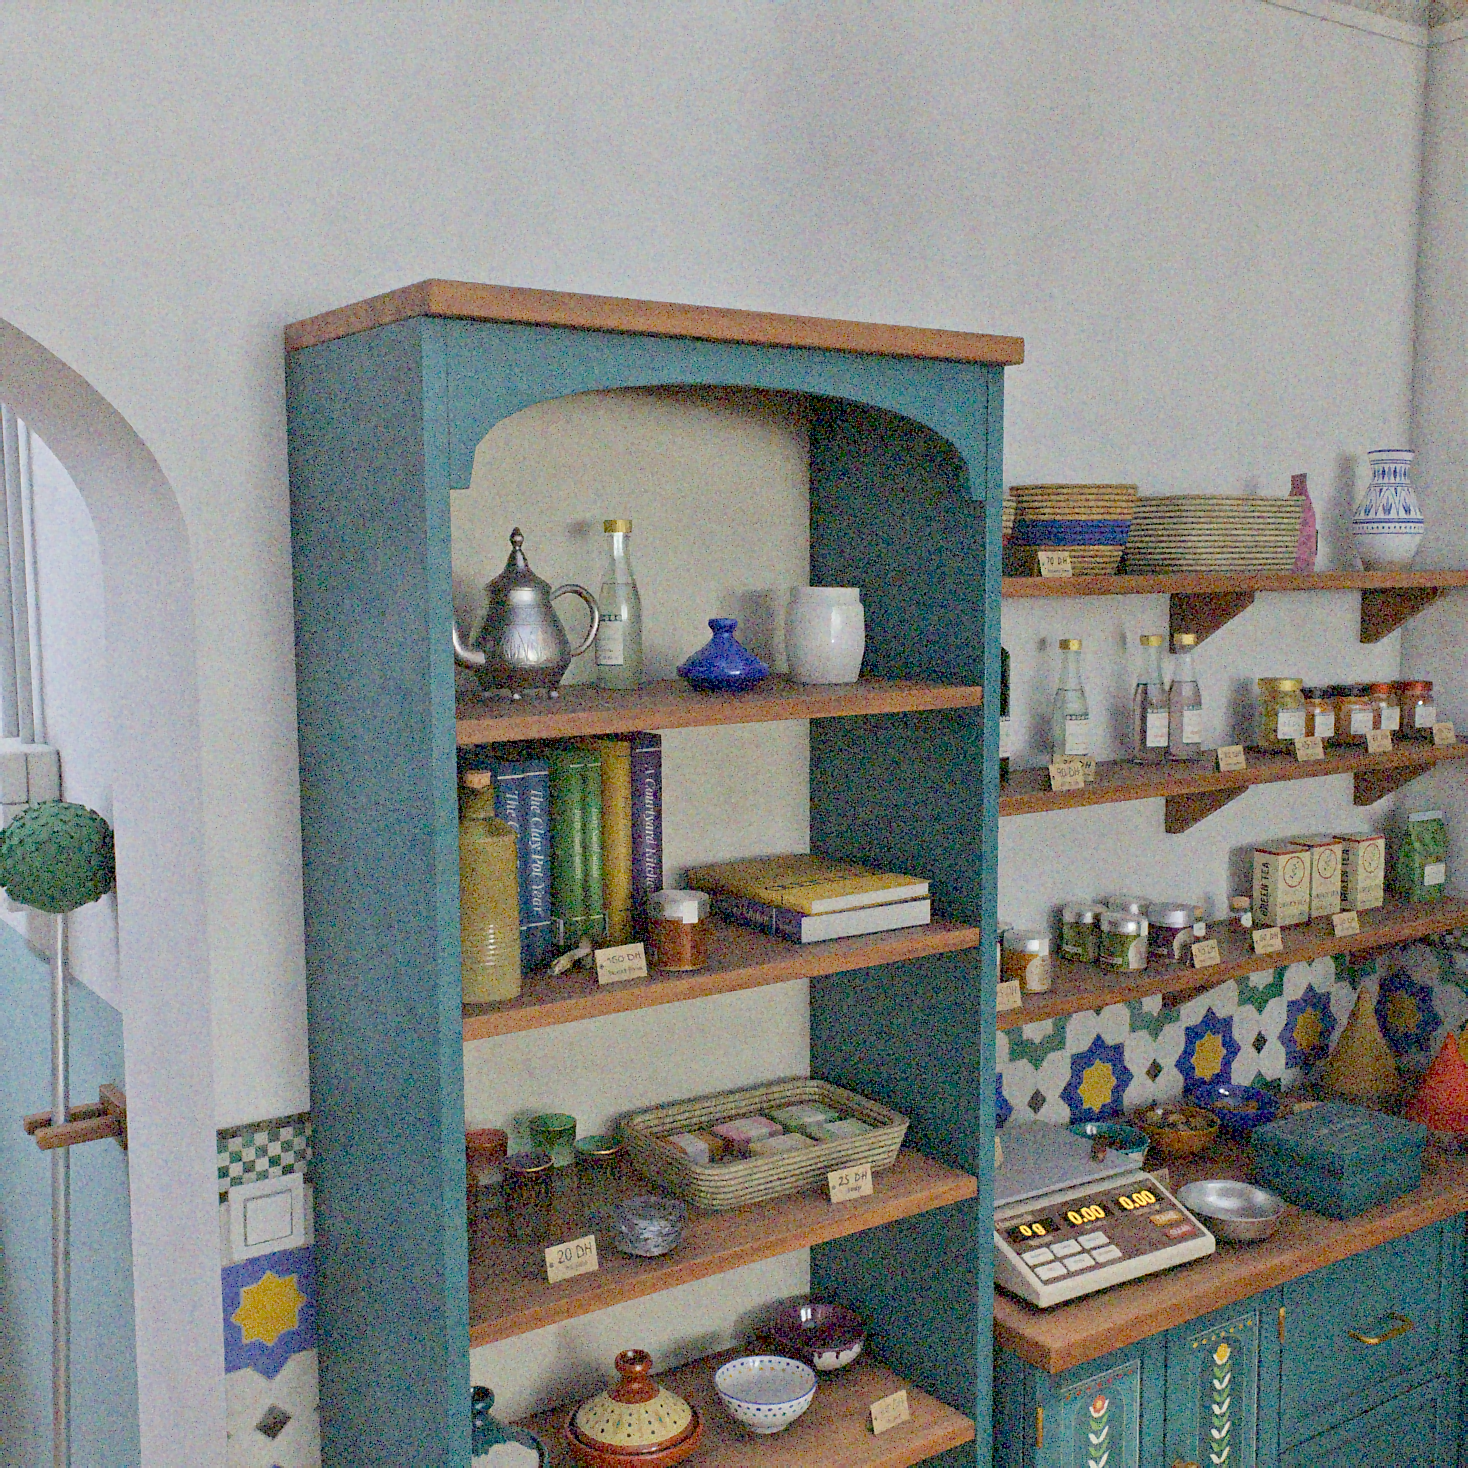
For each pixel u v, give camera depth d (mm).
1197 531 2334
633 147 1958
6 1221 2973
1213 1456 2174
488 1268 1718
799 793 2169
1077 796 2201
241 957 1770
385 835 1606
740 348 1664
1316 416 2737
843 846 2128
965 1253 1989
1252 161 2590
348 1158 1742
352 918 1689
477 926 1600
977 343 1816
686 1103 2072
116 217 1634
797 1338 2162
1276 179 2626
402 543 1527
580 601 1956
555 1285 1677
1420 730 2786
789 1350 2081
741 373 1667
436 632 1499
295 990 1808
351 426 1605
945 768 1959
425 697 1509
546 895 1736
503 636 1699
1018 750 2410
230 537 1724
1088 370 2424
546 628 1713
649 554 2005
